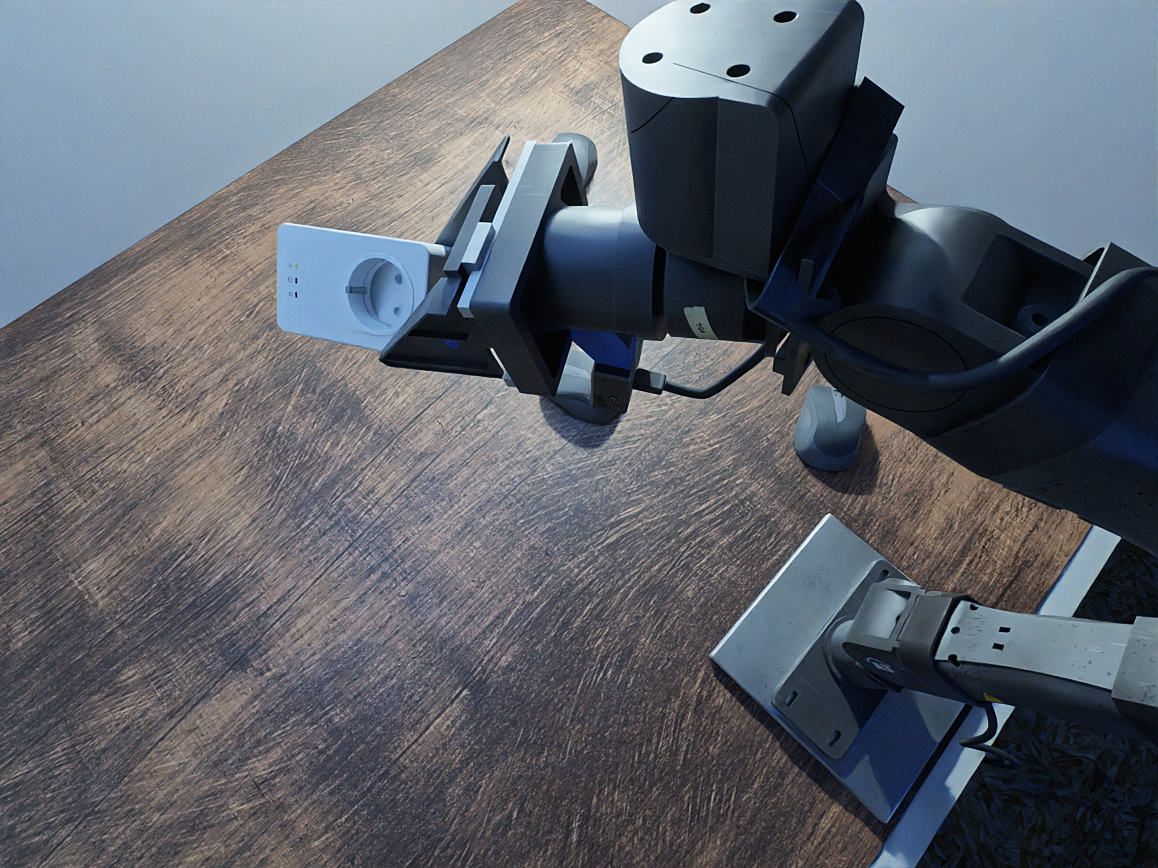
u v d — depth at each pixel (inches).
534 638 22.94
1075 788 45.44
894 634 16.70
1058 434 6.88
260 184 32.22
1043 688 12.89
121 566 24.14
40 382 27.51
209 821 20.64
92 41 24.15
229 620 23.28
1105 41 21.83
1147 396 6.74
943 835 44.33
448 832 20.46
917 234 7.82
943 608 15.82
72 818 20.70
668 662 22.56
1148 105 22.18
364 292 13.29
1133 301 7.03
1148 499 6.98
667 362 27.69
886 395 8.61
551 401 26.94
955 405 7.95
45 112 24.55
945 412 8.16
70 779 21.17
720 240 7.73
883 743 20.97
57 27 23.12
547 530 24.60
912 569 23.87
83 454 26.08
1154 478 6.74
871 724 21.21
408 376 27.50
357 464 25.81
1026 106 24.96
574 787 20.96
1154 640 11.43
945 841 44.19
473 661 22.62
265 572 24.00
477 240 9.64
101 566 24.15
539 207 9.93
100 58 24.70
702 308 9.25
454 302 10.05
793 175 6.92
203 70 27.74
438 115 34.21
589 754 21.37
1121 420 6.64
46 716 21.98
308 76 31.52
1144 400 6.72
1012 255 7.48
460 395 27.09
